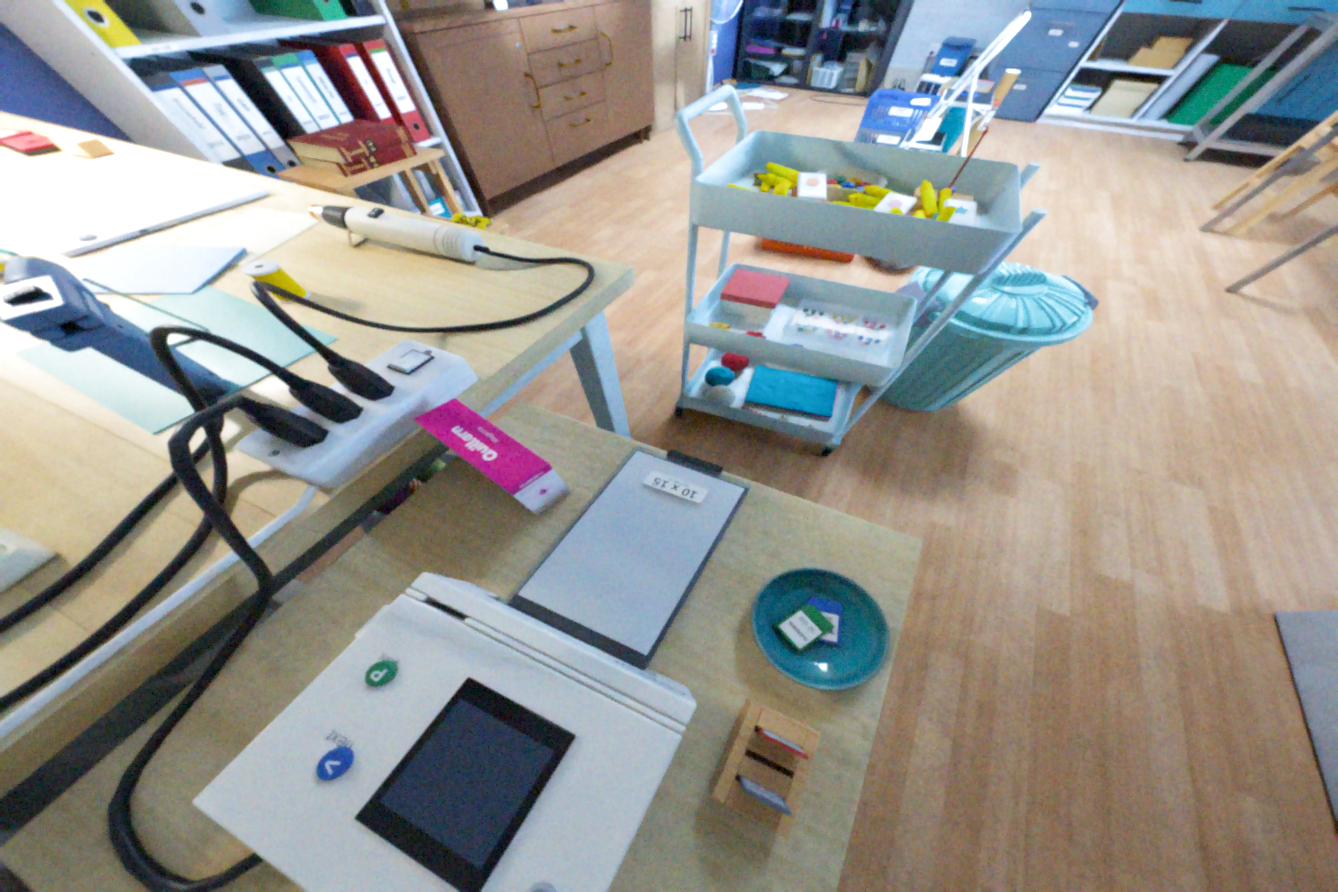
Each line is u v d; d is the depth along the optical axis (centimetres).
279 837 17.5
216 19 103.4
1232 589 95.0
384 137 119.8
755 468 113.1
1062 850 67.5
